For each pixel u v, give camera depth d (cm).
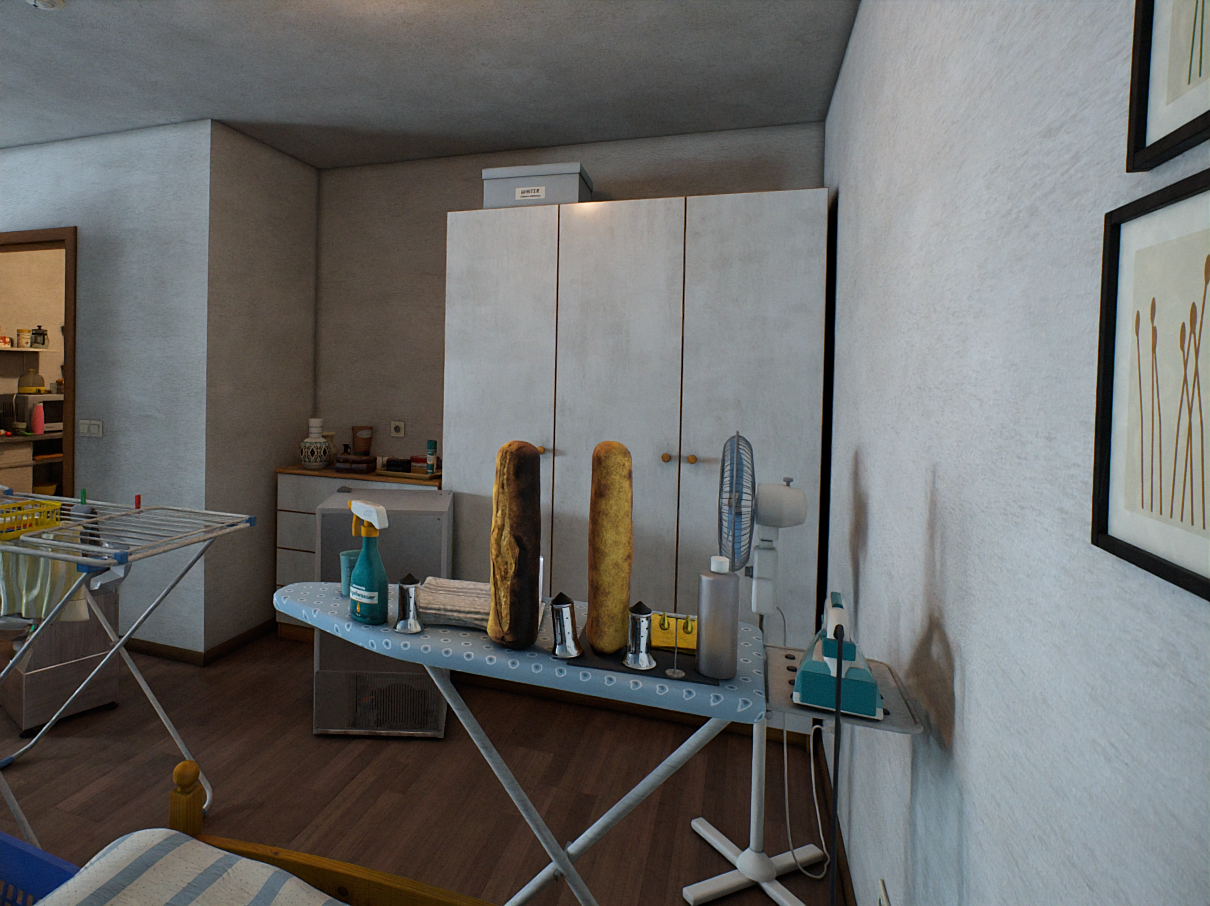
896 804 133.3
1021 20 80.8
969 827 91.8
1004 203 84.0
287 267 371.7
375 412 384.6
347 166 387.5
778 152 309.9
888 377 151.3
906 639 128.1
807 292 252.5
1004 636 80.6
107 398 340.3
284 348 371.4
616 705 285.6
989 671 85.2
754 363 259.3
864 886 165.2
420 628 129.6
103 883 110.6
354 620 134.7
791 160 308.1
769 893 183.8
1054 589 68.1
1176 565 48.1
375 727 261.5
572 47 240.3
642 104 289.7
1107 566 58.5
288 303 373.4
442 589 141.6
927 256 120.0
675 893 185.1
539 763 245.7
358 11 218.8
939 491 108.8
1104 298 57.2
